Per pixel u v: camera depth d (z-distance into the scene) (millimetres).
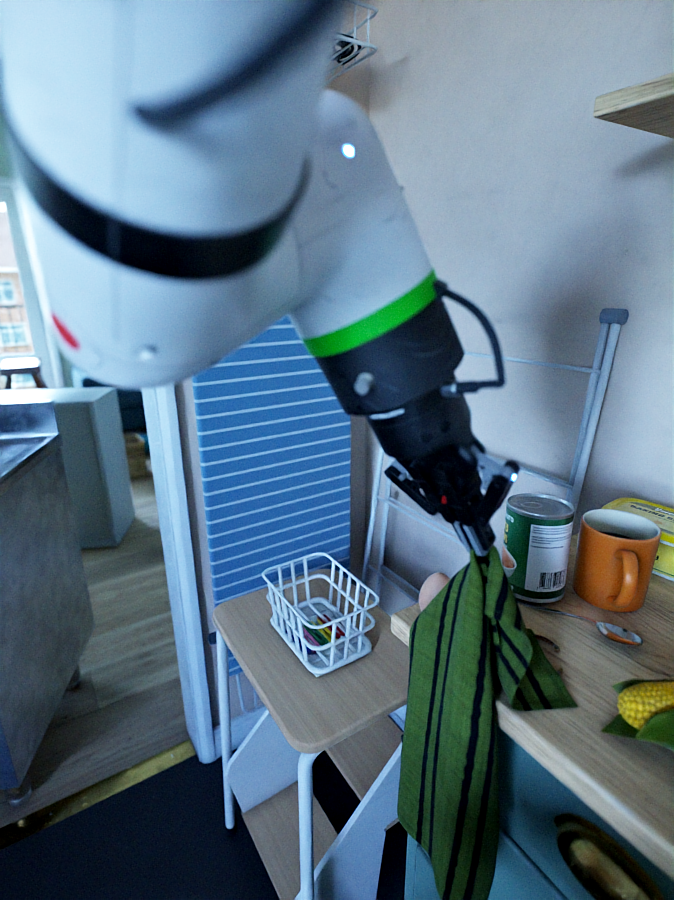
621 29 688
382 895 1080
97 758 1405
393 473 445
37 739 1268
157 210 152
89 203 151
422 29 979
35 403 1452
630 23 678
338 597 967
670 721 378
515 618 411
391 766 887
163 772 1361
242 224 168
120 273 176
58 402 2302
